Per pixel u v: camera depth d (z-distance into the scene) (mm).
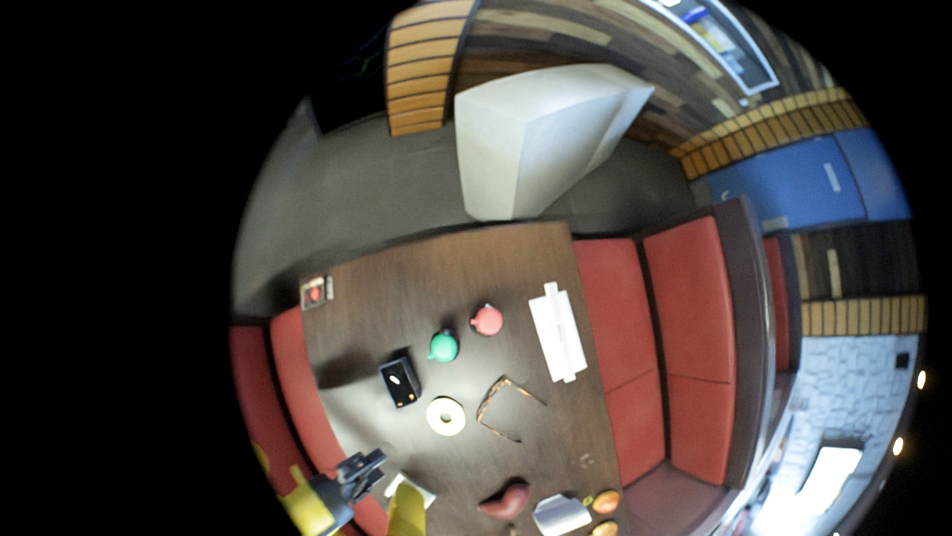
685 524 678
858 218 627
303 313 246
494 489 477
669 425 1188
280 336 279
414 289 423
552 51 646
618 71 780
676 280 918
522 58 663
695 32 347
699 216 763
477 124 529
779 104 727
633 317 1087
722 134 1557
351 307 336
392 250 391
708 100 1076
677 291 927
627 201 1728
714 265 748
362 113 506
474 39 389
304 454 251
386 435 356
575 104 551
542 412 562
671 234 883
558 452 577
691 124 1498
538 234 573
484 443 482
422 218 1006
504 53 582
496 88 475
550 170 899
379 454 199
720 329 780
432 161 999
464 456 452
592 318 976
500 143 579
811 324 1378
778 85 499
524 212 1044
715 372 824
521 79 520
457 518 406
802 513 1108
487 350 504
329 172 573
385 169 837
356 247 798
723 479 823
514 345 536
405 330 410
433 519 367
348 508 88
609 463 662
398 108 601
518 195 835
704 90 955
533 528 514
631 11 289
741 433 747
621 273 1060
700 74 772
